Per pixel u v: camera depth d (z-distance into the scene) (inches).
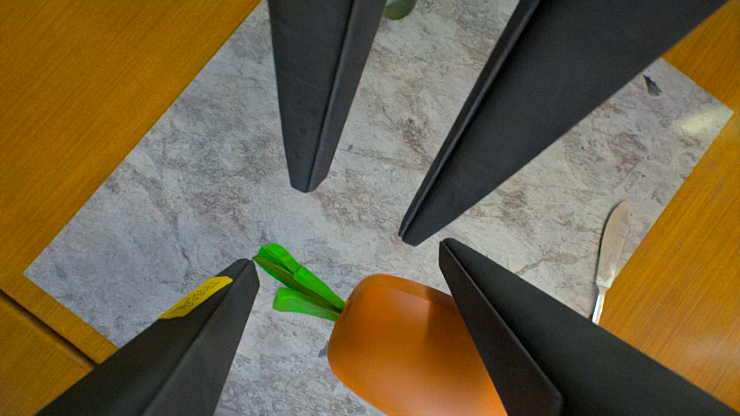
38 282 9.78
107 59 10.30
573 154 10.69
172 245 10.00
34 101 10.13
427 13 10.78
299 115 2.23
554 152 10.67
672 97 10.95
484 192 2.22
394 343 3.05
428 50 10.70
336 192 10.30
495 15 10.87
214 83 10.35
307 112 2.20
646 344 10.45
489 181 2.15
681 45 11.12
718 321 10.59
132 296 9.86
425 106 10.58
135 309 9.84
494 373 2.55
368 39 2.19
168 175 10.12
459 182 2.21
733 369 10.52
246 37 10.48
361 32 1.98
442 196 2.32
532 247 10.45
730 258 10.74
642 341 10.45
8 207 9.91
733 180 10.90
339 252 10.19
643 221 10.65
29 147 10.04
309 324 10.02
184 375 2.15
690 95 10.98
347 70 2.07
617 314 10.47
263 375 9.88
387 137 10.47
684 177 10.80
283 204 10.21
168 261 9.96
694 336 10.53
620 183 10.70
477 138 2.00
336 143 2.71
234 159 10.23
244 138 10.28
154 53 10.37
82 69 10.25
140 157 10.12
